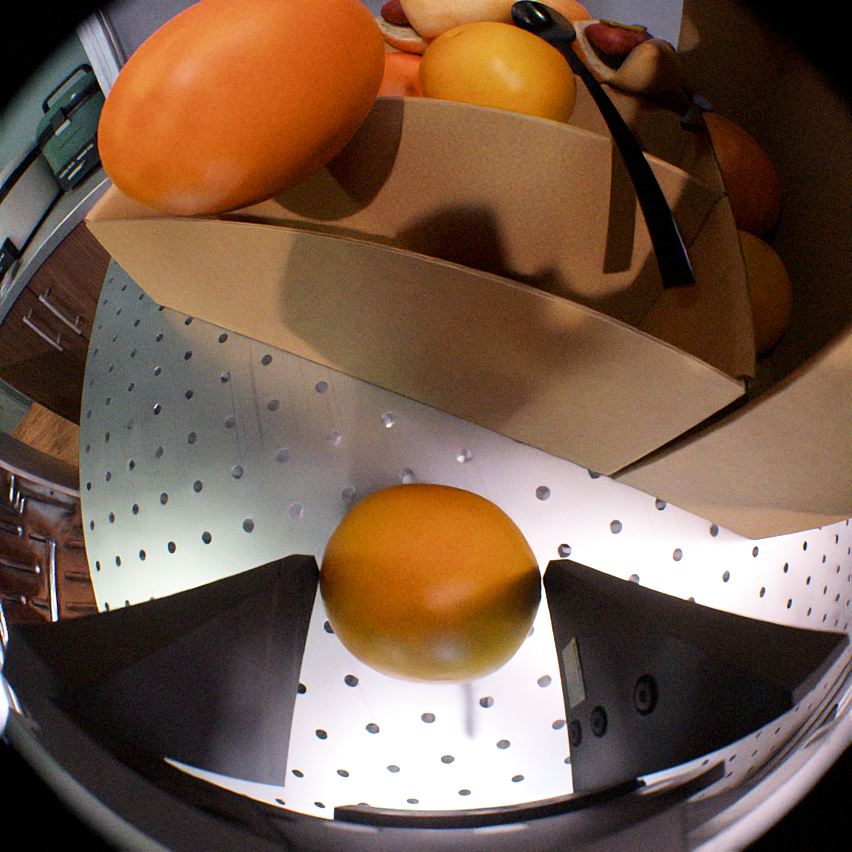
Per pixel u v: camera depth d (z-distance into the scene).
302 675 0.132
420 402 0.167
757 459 0.078
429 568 0.086
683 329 0.107
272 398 0.173
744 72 0.078
